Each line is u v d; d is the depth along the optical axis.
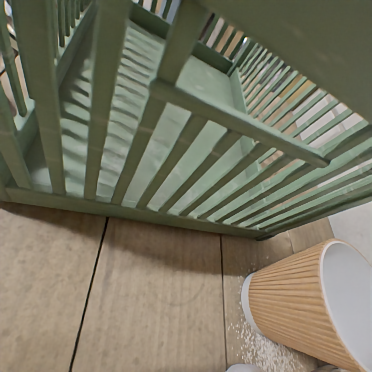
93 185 0.148
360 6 0.056
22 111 0.167
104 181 0.210
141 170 0.238
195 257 0.231
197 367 0.184
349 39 0.063
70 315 0.158
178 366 0.178
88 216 0.195
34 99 0.085
